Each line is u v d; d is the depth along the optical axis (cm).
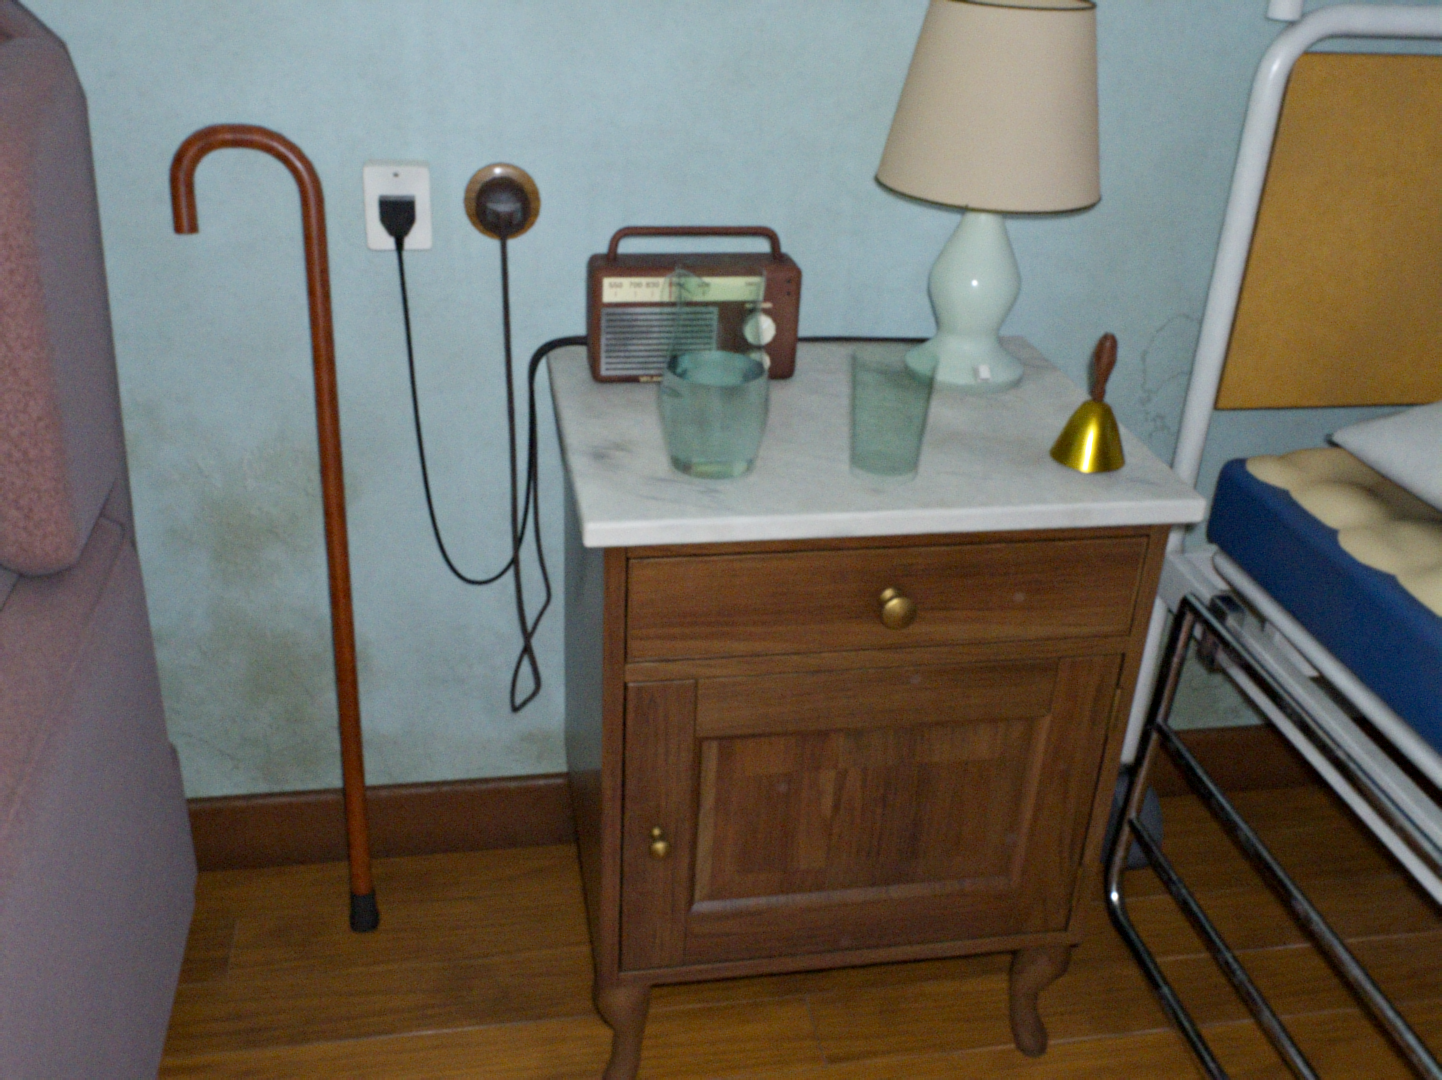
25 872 88.0
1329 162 140.4
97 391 114.2
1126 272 153.7
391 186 132.6
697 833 126.0
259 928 159.1
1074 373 158.3
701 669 117.1
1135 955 155.0
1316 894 172.3
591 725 128.5
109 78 127.3
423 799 167.6
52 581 109.0
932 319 152.2
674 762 121.1
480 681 163.3
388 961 155.4
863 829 128.5
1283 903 170.5
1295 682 134.7
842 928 133.5
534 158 137.1
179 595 151.7
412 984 152.5
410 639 159.1
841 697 121.1
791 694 120.0
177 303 137.5
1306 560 133.5
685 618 114.7
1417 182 143.1
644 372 133.0
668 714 118.7
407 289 140.8
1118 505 114.8
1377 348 151.3
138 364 139.6
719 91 137.2
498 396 147.7
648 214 141.6
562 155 137.4
